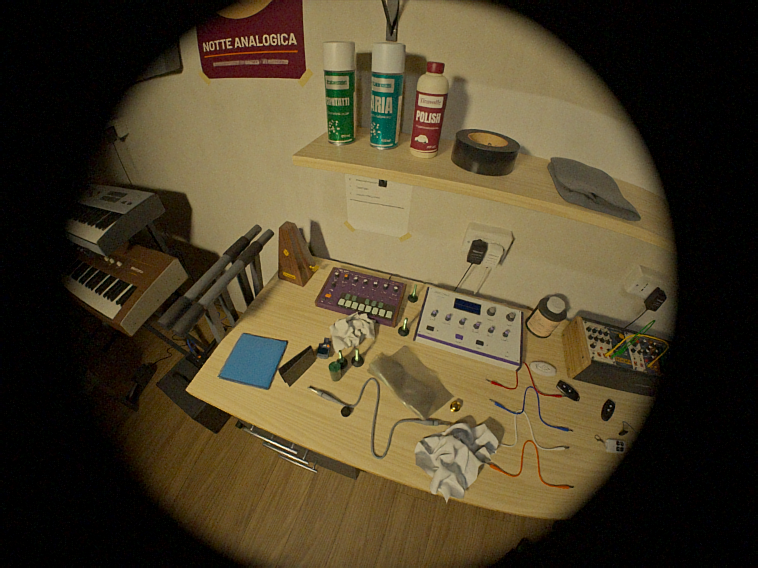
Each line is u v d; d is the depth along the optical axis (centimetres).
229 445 124.7
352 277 92.6
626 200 44.0
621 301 78.2
